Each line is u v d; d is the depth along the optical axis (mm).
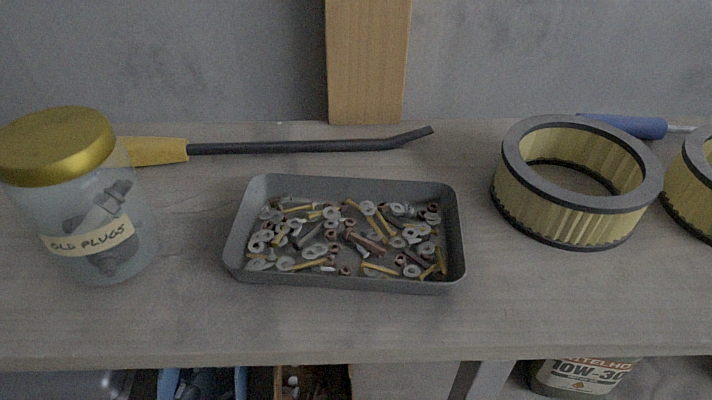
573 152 482
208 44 526
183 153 481
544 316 356
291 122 552
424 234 398
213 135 531
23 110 578
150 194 457
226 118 598
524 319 354
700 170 401
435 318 355
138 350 334
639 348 347
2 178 295
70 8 492
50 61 533
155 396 644
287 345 337
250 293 371
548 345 340
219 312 358
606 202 370
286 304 363
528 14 510
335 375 664
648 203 375
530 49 540
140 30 512
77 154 296
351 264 389
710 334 346
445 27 519
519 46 537
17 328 346
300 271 383
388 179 430
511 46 537
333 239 398
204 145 488
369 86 513
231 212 439
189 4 493
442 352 342
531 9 506
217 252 402
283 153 507
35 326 348
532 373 640
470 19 513
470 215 437
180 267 390
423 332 346
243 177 477
